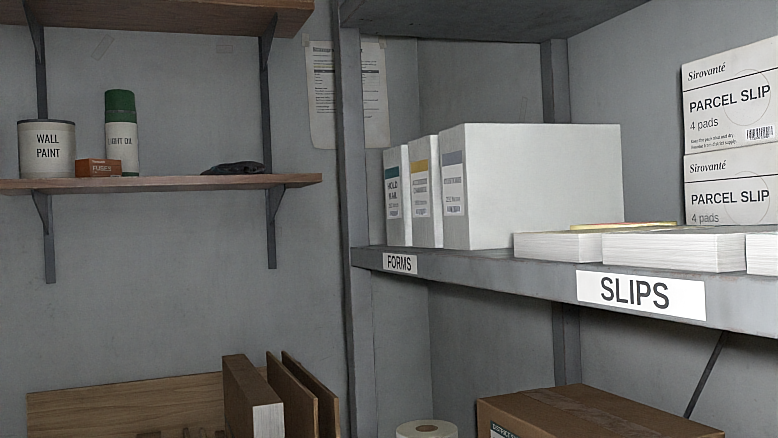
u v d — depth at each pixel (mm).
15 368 1504
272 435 1171
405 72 1825
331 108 1752
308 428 1237
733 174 615
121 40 1584
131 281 1587
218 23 1561
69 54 1547
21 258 1510
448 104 1663
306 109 1732
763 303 344
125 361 1580
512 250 727
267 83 1687
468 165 767
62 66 1542
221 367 1654
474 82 1529
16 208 1507
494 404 1033
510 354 1429
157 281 1606
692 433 860
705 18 900
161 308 1608
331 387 1747
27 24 1505
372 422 1054
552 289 524
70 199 1544
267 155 1685
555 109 1171
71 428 1522
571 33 1143
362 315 1050
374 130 1790
